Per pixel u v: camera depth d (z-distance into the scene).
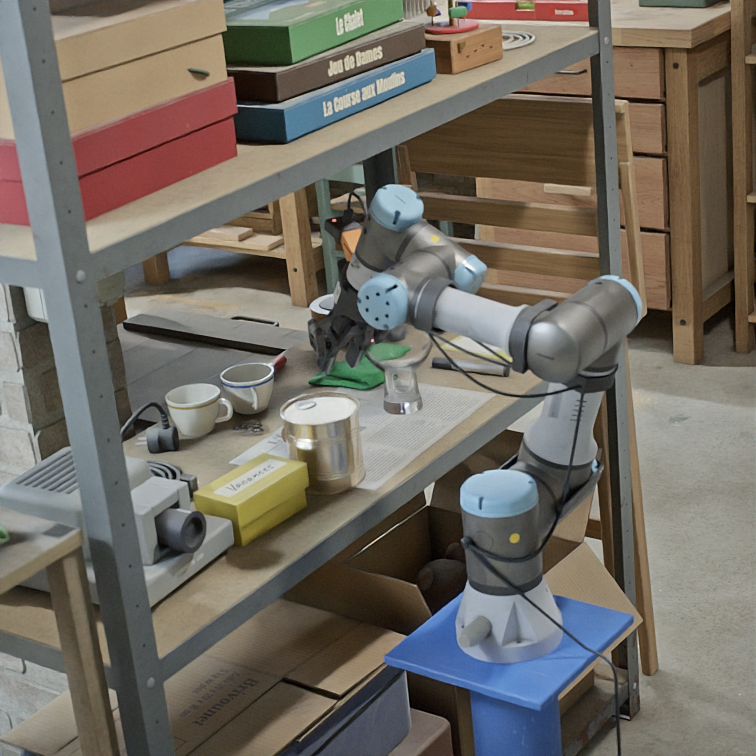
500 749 2.044
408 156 2.895
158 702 1.875
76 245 1.668
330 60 2.091
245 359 2.873
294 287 5.121
